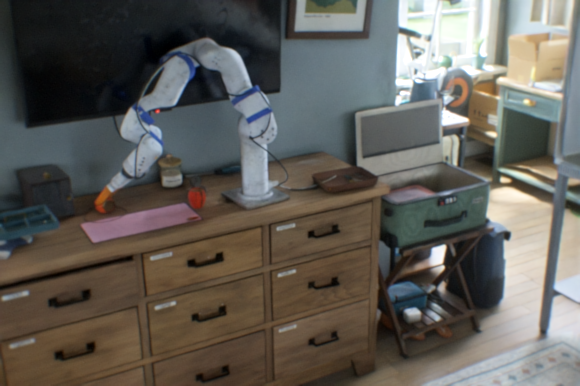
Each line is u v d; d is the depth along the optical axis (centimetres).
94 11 245.5
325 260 286.8
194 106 294.1
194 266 255.1
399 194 331.7
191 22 263.2
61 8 240.1
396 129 330.6
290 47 306.6
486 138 545.4
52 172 261.2
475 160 574.2
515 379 311.9
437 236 317.9
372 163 329.6
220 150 305.8
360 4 314.0
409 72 507.5
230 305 271.8
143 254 248.2
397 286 349.9
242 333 278.8
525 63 490.3
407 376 315.8
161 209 267.1
